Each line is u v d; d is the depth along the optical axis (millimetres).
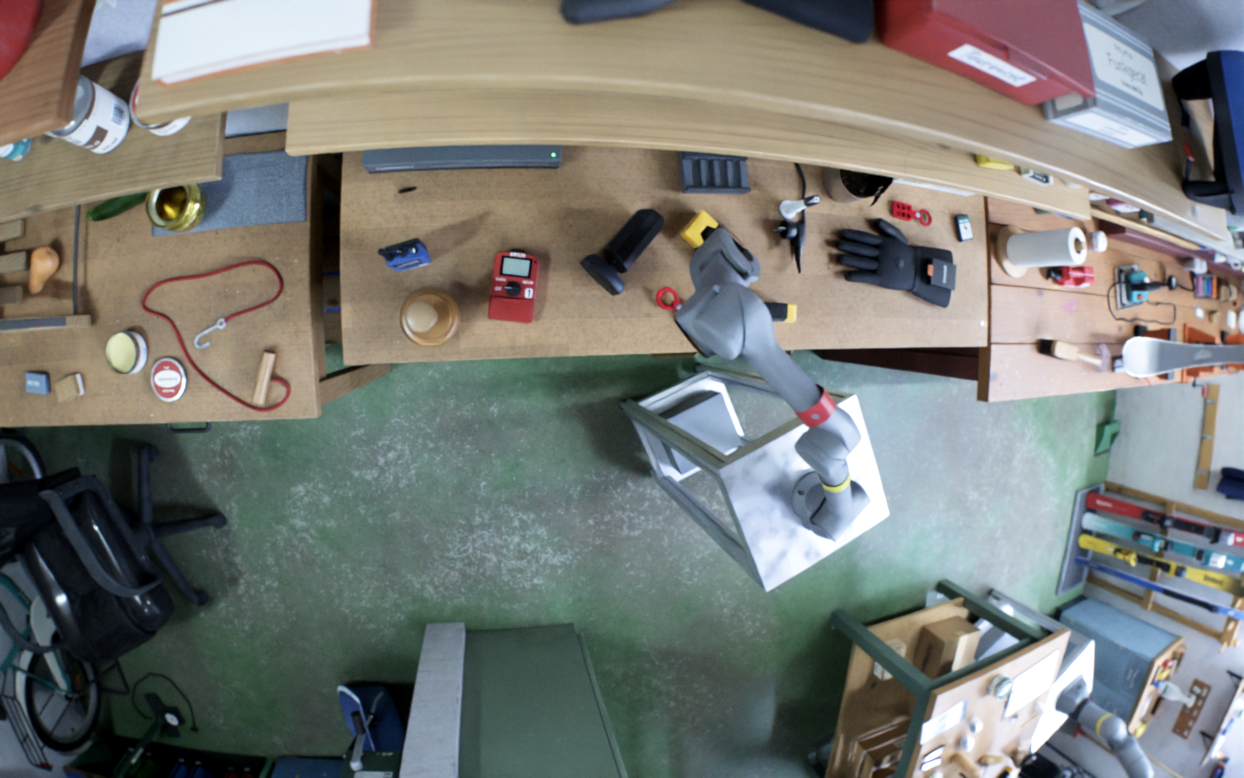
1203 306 1543
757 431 2036
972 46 319
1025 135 396
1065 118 383
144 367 866
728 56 330
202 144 531
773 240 1011
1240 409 1734
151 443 1556
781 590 2146
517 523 1880
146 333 860
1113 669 2122
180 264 865
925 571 2327
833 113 357
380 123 555
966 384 2255
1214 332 1594
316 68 276
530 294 901
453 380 1783
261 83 269
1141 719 1928
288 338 934
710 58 328
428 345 860
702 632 2088
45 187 473
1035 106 397
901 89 361
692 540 2029
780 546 1078
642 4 292
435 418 1783
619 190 940
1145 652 1954
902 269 1037
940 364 1425
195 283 877
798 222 987
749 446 1075
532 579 1914
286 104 792
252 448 1651
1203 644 1781
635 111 616
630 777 2113
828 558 2180
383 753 1170
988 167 734
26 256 744
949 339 1131
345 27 261
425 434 1781
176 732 1632
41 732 1045
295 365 942
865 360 1785
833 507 897
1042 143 402
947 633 2029
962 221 1095
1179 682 1876
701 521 1428
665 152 949
